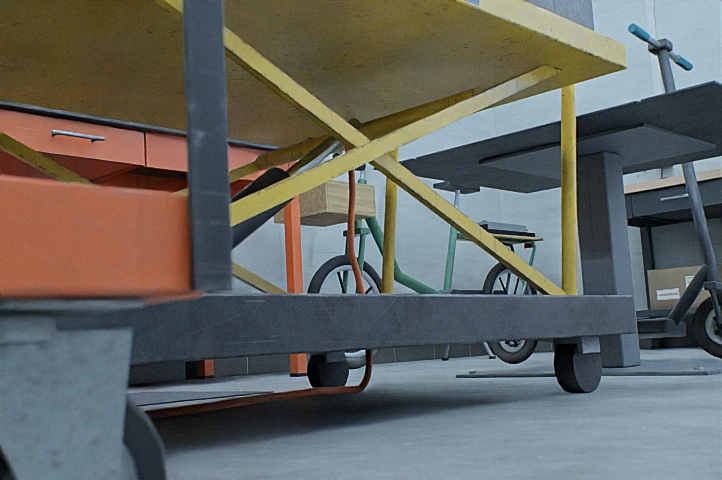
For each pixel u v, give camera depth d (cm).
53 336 35.5
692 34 459.8
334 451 86.5
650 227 465.4
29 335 34.1
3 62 139.9
